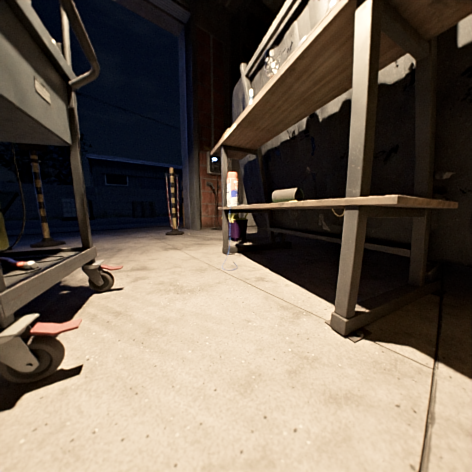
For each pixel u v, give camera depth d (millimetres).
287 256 1341
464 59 426
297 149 1072
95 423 262
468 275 893
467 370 344
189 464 219
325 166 931
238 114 1557
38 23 391
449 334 456
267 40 953
